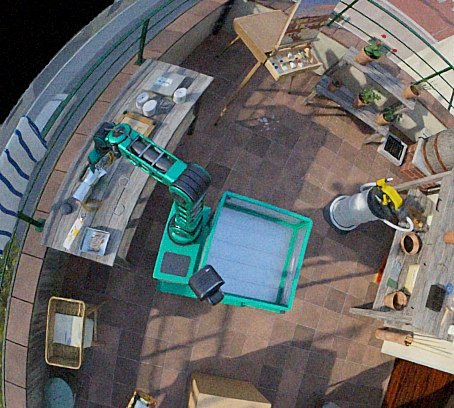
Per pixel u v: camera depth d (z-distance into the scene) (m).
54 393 1.122
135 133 0.500
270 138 1.983
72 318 1.076
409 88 1.878
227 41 1.384
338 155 2.393
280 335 2.433
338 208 2.371
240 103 1.726
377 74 1.793
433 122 2.445
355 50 1.608
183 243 1.160
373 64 1.743
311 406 2.739
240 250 1.335
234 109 1.717
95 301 1.453
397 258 2.681
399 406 3.467
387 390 3.296
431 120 2.422
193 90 0.986
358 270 2.783
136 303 1.667
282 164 2.113
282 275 1.496
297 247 1.437
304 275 2.463
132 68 0.748
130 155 0.519
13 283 0.630
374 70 1.766
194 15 0.770
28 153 0.238
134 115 0.821
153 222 1.621
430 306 2.124
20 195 0.312
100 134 0.435
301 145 2.161
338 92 1.921
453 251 2.266
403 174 2.865
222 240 1.266
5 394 0.697
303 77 1.952
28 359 0.872
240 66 1.579
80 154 0.713
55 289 1.142
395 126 2.685
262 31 1.010
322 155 2.302
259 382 2.387
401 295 2.630
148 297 1.718
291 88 1.930
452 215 2.195
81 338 1.072
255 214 1.335
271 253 1.435
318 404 2.783
